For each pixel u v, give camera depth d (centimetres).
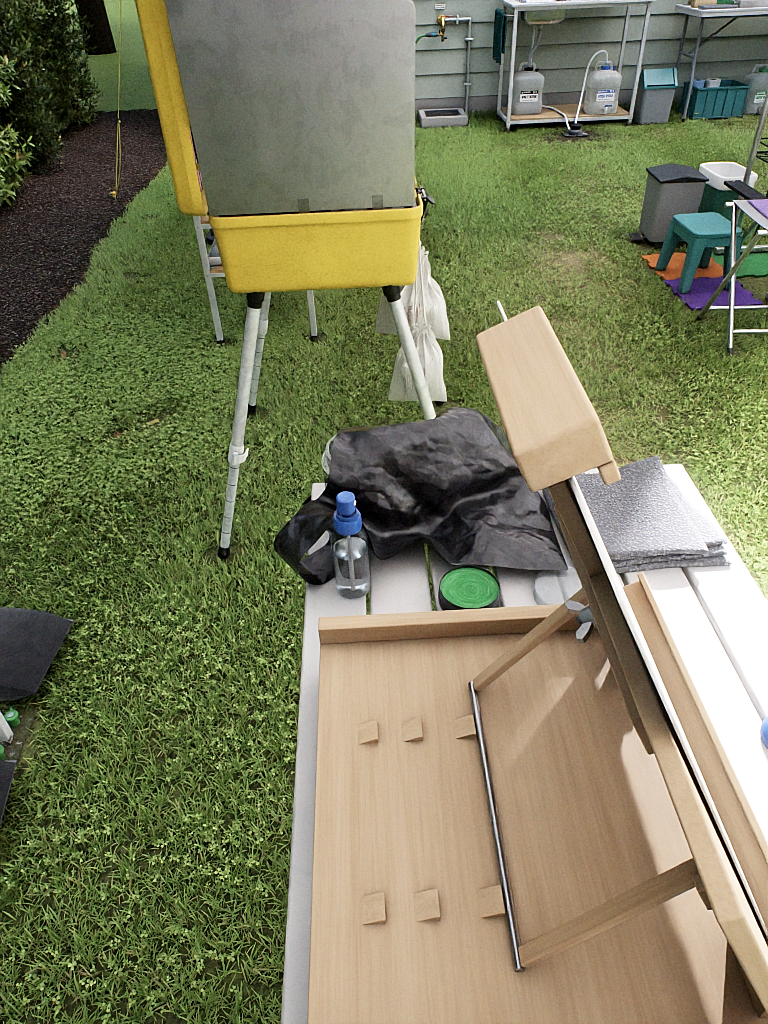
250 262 136.0
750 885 39.4
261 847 125.7
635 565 71.8
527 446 23.5
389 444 72.2
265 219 130.2
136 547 185.4
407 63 113.8
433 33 534.6
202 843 126.4
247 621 165.4
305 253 135.2
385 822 46.6
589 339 269.1
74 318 295.4
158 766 138.6
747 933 20.9
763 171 438.4
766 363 250.1
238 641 162.3
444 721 52.4
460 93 572.0
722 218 299.4
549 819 46.4
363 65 113.7
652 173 332.8
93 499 200.3
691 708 47.8
